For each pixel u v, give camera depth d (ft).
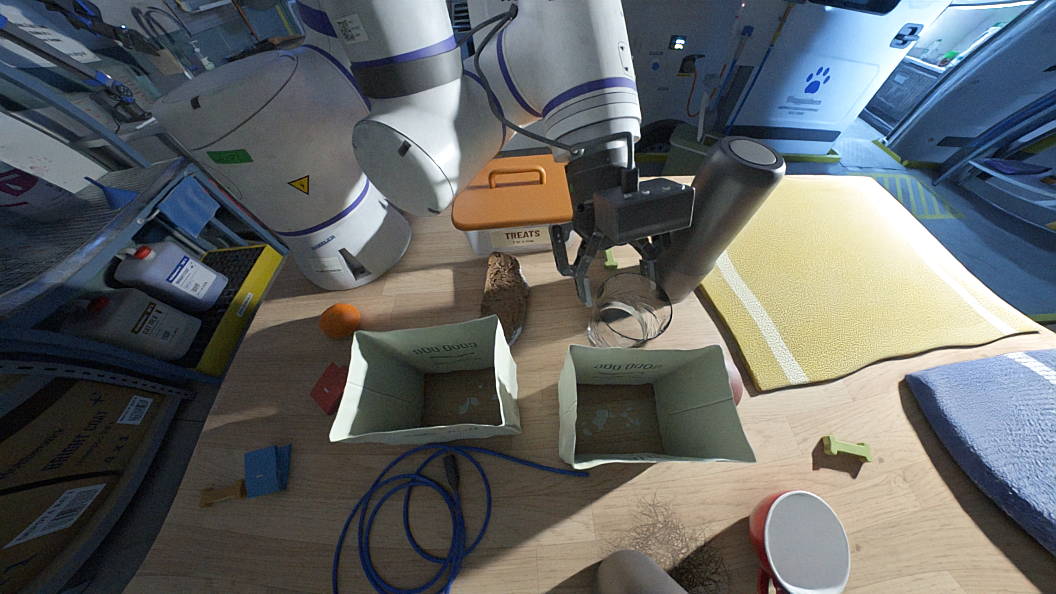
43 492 2.183
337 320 1.100
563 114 0.750
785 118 6.228
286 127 0.801
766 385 0.989
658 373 0.832
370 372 0.687
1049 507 0.646
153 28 3.575
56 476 2.248
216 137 0.687
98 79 2.657
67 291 2.132
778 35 3.918
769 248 1.401
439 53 0.580
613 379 0.919
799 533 0.694
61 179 2.819
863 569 0.637
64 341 2.090
